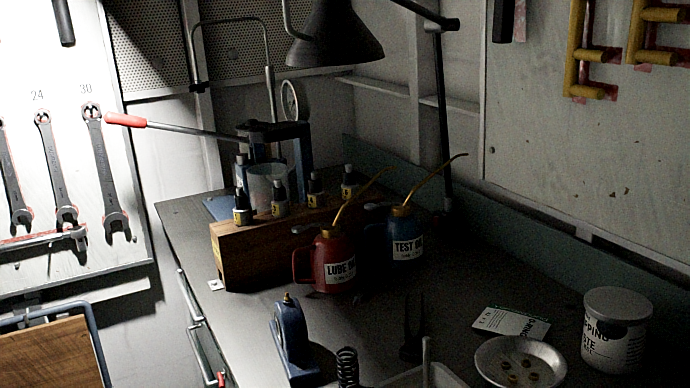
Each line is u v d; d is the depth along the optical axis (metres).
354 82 1.680
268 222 1.093
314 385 0.811
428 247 1.209
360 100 1.817
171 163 1.654
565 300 0.977
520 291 1.015
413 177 1.440
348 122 1.873
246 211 1.077
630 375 0.784
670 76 0.735
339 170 1.760
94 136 1.426
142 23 1.485
